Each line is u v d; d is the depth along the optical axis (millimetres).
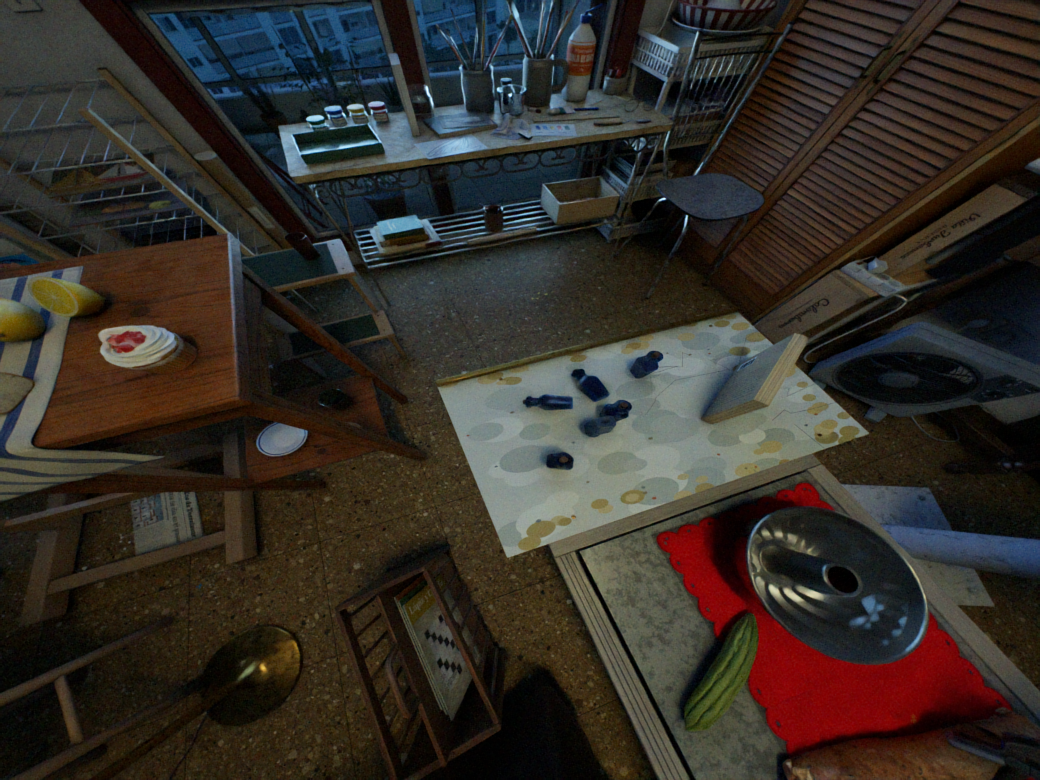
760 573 457
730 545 461
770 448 469
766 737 380
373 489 1072
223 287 409
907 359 1042
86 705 803
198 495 1057
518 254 1672
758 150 1148
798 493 519
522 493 433
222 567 955
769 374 398
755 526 411
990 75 685
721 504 511
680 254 1674
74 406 324
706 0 1009
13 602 907
